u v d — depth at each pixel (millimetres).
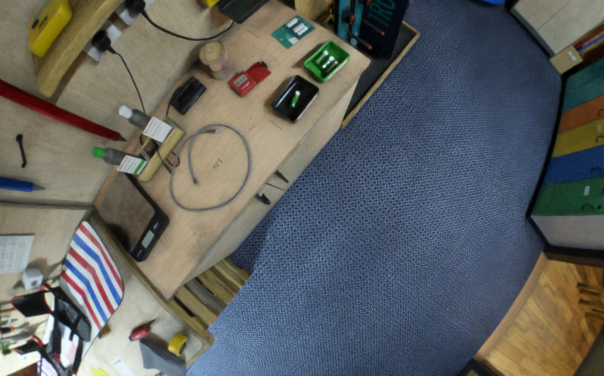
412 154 1607
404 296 1442
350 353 1381
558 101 1672
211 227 650
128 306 620
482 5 1835
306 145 926
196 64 728
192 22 593
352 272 1477
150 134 554
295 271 1481
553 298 1354
